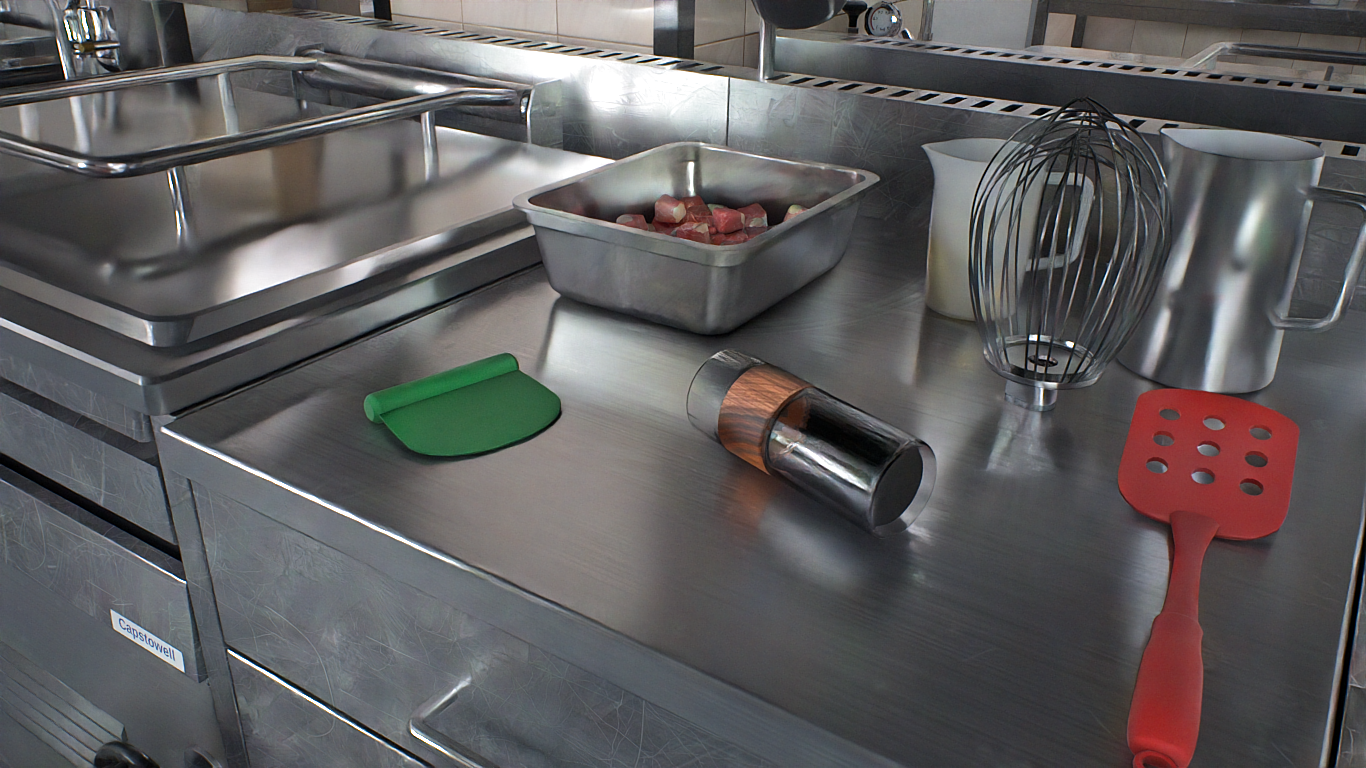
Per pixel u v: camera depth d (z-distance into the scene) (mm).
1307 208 849
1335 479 778
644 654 597
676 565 666
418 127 1508
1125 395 895
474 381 864
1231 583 661
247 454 779
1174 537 692
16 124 1467
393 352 944
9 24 2142
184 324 876
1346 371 947
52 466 984
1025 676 581
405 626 750
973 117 1225
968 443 815
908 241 1252
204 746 1072
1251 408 768
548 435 813
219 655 937
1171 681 544
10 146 1131
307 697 871
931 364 943
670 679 592
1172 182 876
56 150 1093
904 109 1266
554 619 630
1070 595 647
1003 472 777
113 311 896
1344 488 767
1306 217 854
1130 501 730
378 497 730
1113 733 545
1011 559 679
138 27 1982
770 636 607
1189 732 516
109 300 907
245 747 979
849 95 1298
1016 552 686
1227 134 920
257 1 1843
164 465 866
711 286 941
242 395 863
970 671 584
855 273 1150
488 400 843
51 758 1351
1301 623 628
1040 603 639
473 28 1874
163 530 907
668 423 834
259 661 894
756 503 732
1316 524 724
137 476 897
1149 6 4018
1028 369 846
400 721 801
